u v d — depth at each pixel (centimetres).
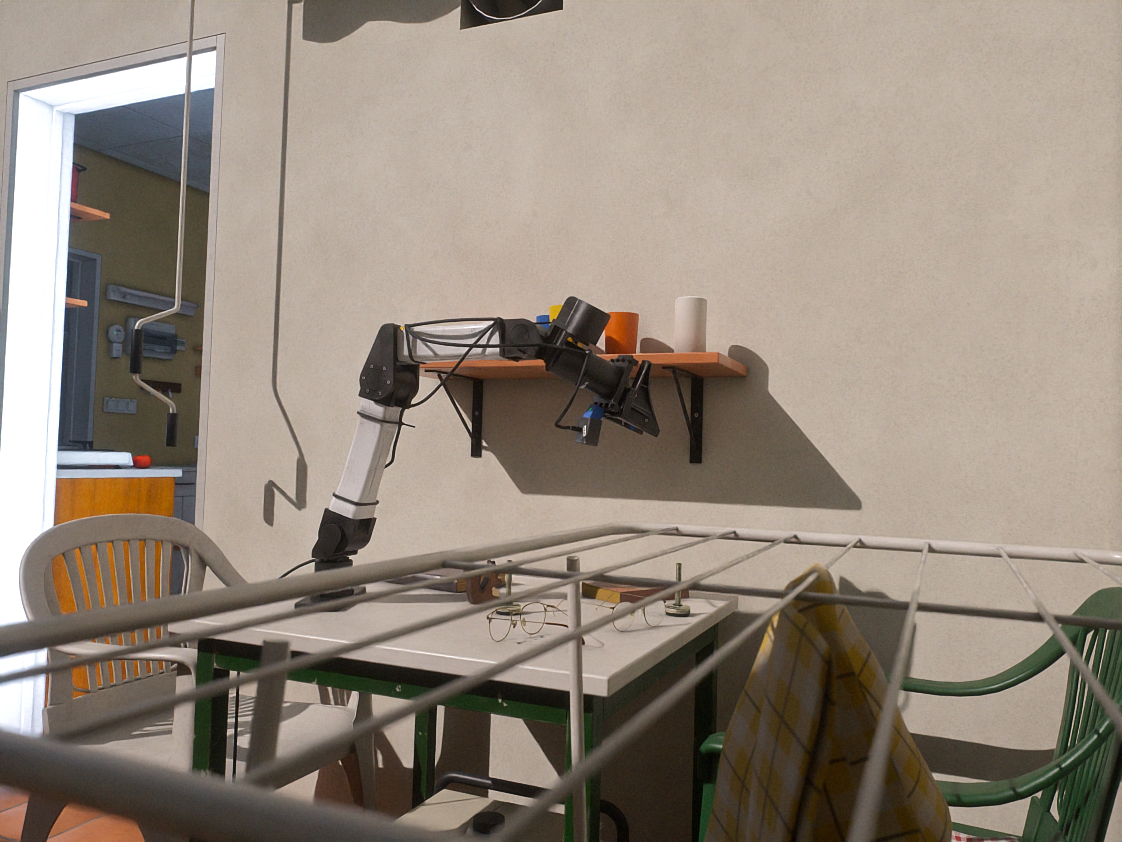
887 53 162.3
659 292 178.2
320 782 206.6
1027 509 149.4
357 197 210.4
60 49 257.0
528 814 18.7
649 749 174.5
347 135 212.5
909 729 155.3
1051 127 150.7
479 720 190.2
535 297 189.6
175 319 556.6
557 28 190.6
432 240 201.1
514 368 167.2
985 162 154.7
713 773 106.9
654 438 177.1
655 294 178.5
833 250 164.6
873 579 158.9
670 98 179.2
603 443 181.6
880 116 162.3
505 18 196.3
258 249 222.3
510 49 195.1
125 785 20.0
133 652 33.0
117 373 518.0
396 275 204.7
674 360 151.3
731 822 63.8
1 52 268.1
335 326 211.2
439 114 202.0
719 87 175.1
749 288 170.7
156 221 542.4
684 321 162.3
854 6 165.2
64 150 280.4
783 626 52.9
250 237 223.6
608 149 184.3
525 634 123.4
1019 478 150.2
